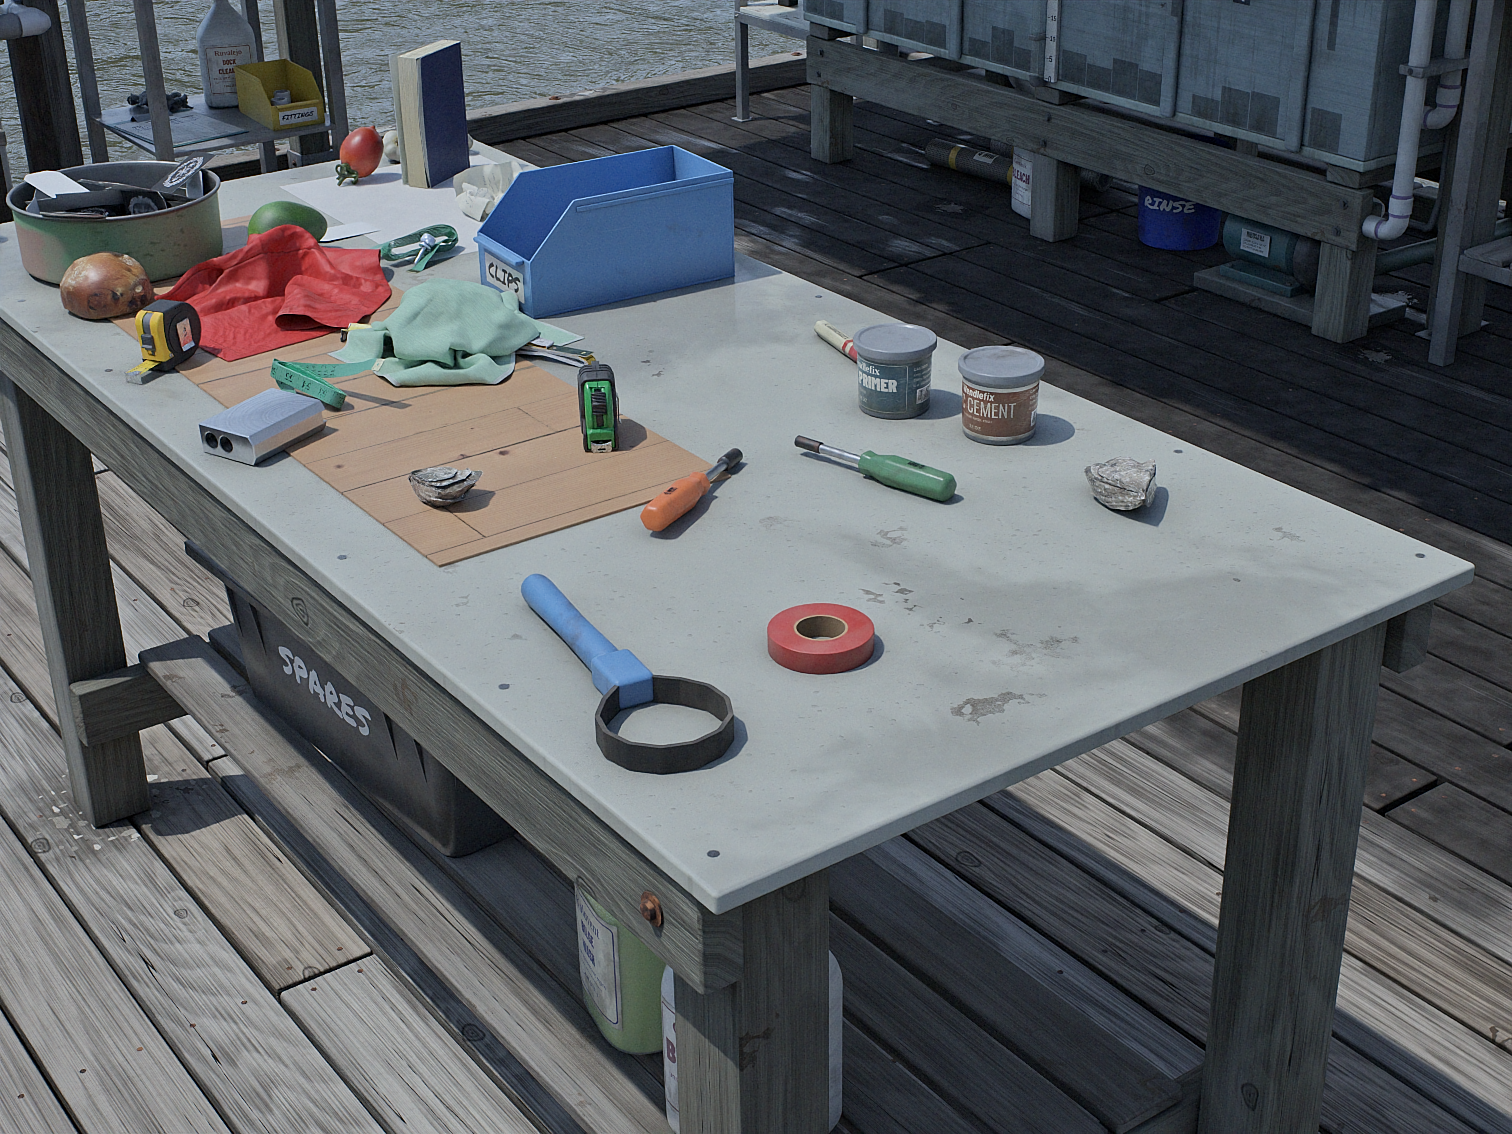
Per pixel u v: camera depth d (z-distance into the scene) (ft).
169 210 8.113
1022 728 5.117
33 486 9.042
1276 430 13.916
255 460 6.598
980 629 5.576
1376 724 10.524
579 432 6.802
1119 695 5.254
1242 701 6.178
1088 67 16.588
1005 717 5.166
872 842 4.761
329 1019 8.559
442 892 7.868
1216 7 15.347
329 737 8.606
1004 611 5.666
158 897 9.340
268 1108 8.082
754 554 6.001
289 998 8.685
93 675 9.535
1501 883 9.291
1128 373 14.879
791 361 7.375
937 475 6.274
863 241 17.688
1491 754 10.255
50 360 7.741
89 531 9.270
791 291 8.045
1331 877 6.315
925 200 18.726
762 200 18.797
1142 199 17.364
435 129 9.324
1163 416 14.160
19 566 12.464
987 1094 6.817
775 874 4.605
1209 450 13.635
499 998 7.297
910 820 4.813
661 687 5.227
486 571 5.927
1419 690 10.821
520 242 8.158
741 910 4.733
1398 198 14.587
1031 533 6.099
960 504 6.285
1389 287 16.449
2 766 10.351
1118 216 18.217
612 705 5.164
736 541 6.079
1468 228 14.489
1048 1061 6.958
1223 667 5.374
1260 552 5.966
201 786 10.160
